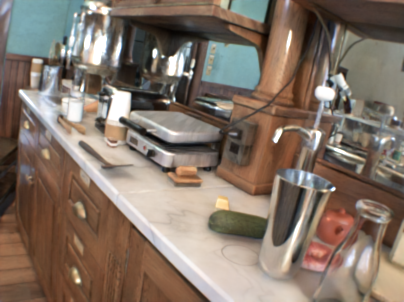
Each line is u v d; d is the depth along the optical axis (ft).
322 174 3.103
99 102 4.312
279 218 1.806
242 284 1.786
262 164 3.116
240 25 3.114
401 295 1.781
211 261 1.953
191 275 1.879
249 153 3.173
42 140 4.778
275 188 1.835
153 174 3.192
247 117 2.929
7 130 9.930
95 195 3.119
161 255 2.237
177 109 4.901
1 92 9.481
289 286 1.843
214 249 2.095
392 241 2.561
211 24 3.492
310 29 3.198
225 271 1.879
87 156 3.284
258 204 2.998
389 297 1.747
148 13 3.722
